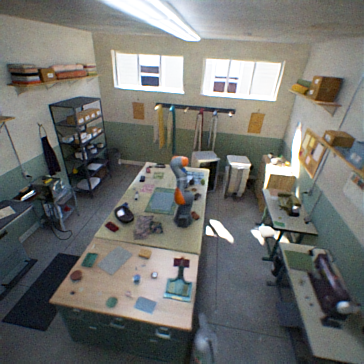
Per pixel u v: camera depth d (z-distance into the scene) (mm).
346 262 2304
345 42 2880
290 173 3895
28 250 3229
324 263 2079
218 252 3392
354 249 2213
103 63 4681
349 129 2552
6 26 2688
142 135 5415
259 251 3456
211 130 4647
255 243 3602
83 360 2124
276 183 3965
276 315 2601
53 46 3474
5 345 2195
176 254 2253
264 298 2778
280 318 2462
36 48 3162
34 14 2439
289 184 3933
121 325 1815
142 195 3116
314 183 3170
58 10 2056
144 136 5420
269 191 3434
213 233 3752
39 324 2370
